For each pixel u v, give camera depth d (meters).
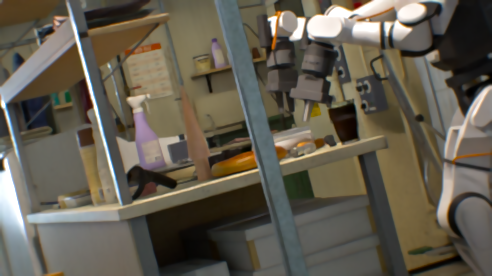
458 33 3.327
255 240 3.084
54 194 4.626
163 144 4.785
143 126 4.284
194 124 3.246
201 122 8.904
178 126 8.843
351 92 6.237
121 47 3.400
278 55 3.345
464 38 3.332
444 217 3.397
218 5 1.768
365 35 3.065
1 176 5.190
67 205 3.949
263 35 3.349
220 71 8.987
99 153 3.359
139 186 3.083
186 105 3.251
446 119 5.845
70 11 2.926
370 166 3.144
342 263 3.164
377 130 6.217
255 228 3.082
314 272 3.136
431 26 3.052
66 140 4.659
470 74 3.375
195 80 8.917
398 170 6.236
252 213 3.605
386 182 6.208
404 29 3.006
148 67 8.801
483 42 3.344
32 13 4.352
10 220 5.274
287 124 9.129
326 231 3.159
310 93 3.124
